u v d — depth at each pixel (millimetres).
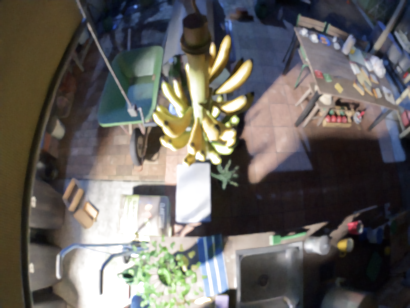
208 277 880
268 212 1860
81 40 2427
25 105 219
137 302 1472
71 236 1715
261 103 2281
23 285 155
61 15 279
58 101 2183
